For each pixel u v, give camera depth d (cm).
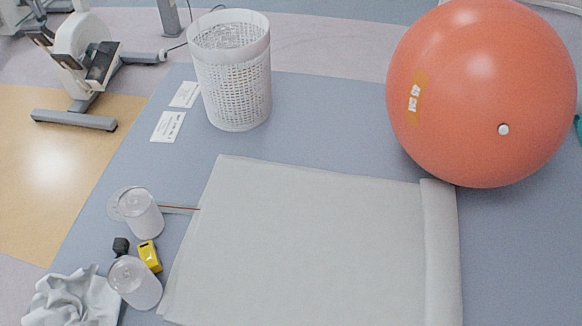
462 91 64.8
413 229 84.4
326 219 87.0
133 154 101.9
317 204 89.8
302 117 110.2
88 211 89.4
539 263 77.2
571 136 103.8
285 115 110.9
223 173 96.4
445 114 67.9
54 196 155.6
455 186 92.7
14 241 139.8
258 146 103.0
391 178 94.9
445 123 68.5
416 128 74.8
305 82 121.0
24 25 248.8
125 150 103.0
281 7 262.1
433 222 81.2
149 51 229.2
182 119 110.5
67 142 177.8
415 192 91.3
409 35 77.5
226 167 97.7
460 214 87.1
